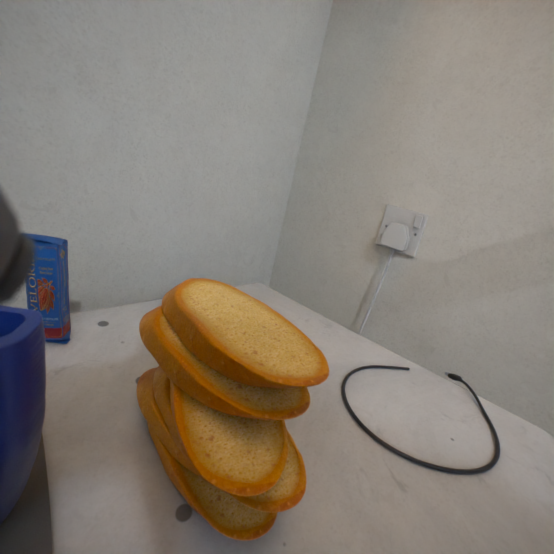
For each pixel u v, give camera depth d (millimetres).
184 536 145
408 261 545
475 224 460
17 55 278
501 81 413
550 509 210
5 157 297
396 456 229
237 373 126
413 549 162
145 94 385
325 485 193
